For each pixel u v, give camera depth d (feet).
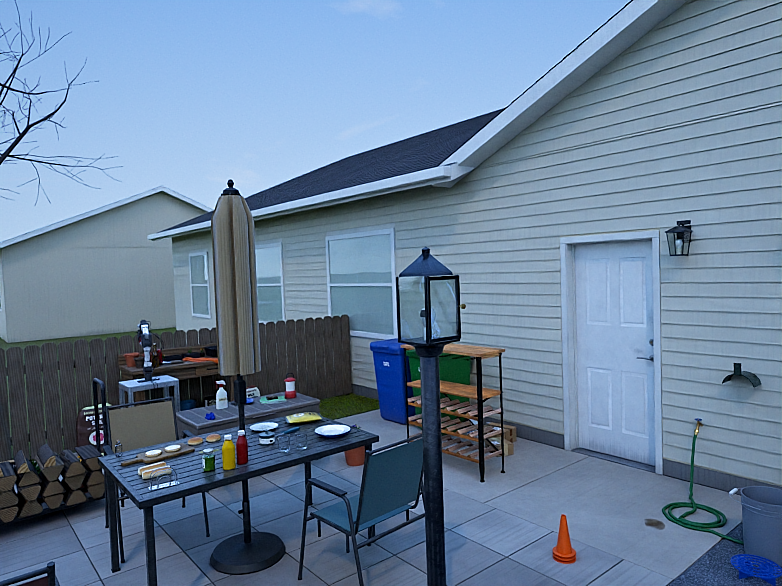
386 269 24.420
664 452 15.379
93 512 14.294
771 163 13.051
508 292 19.259
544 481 15.297
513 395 19.356
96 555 12.060
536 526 12.665
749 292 13.550
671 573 10.600
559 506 13.692
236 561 11.241
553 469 16.162
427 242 22.291
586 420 17.683
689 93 14.375
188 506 14.455
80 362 19.371
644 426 16.230
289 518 13.535
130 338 20.396
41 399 18.647
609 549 11.564
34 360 18.507
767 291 13.257
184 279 44.326
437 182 19.856
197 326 42.701
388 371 21.468
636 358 16.297
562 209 17.431
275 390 24.164
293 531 12.848
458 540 12.147
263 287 33.719
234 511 14.048
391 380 21.405
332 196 24.451
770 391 13.340
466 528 12.690
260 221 33.510
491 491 14.749
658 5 14.107
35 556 12.113
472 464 16.807
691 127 14.379
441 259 21.734
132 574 11.234
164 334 21.163
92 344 19.603
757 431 13.580
